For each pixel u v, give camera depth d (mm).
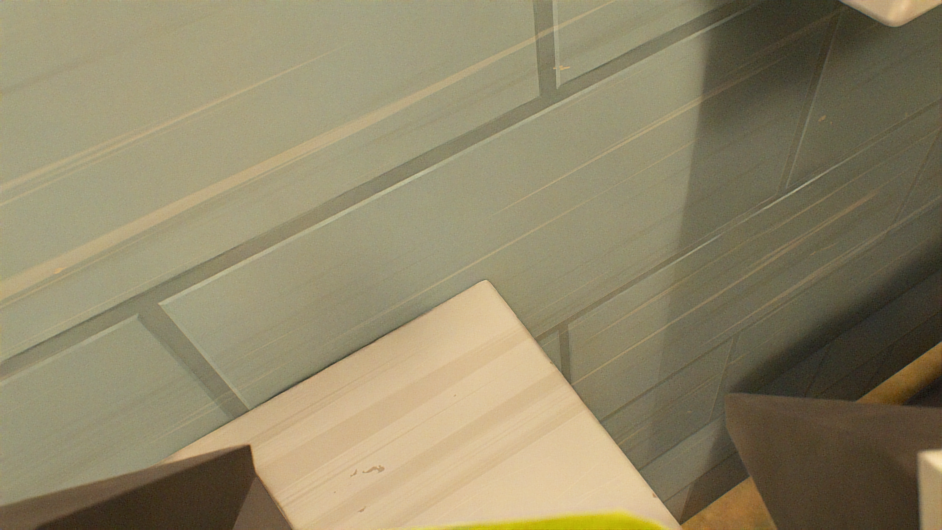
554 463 334
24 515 81
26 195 237
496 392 360
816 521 87
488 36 295
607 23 327
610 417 669
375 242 341
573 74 337
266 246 307
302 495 339
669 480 940
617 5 323
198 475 108
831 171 567
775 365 846
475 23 287
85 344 290
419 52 282
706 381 749
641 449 785
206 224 282
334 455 349
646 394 679
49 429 310
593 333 531
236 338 334
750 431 110
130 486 93
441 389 365
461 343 380
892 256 804
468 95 311
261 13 238
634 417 704
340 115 282
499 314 389
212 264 298
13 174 231
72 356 291
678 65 375
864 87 501
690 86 392
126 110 236
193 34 231
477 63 301
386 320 386
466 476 335
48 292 265
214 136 259
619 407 664
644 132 398
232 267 304
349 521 328
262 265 312
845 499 78
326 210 312
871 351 1067
